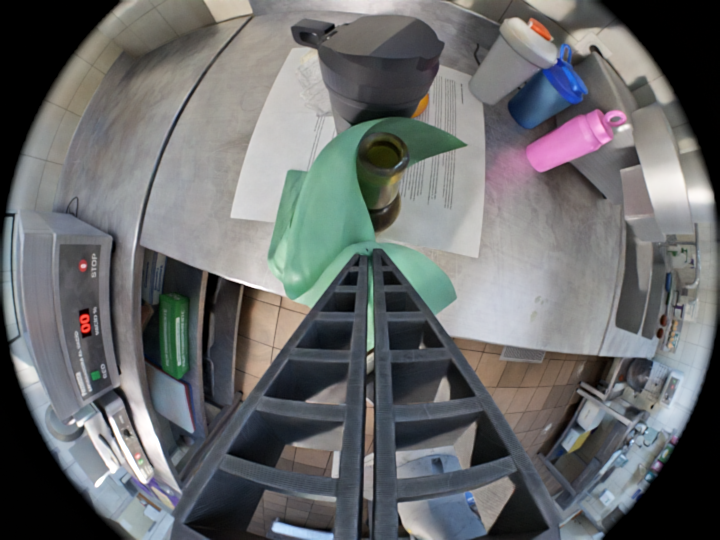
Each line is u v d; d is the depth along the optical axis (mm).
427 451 456
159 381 648
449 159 332
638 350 392
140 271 358
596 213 346
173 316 602
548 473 1483
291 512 1376
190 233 328
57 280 132
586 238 348
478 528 192
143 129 305
